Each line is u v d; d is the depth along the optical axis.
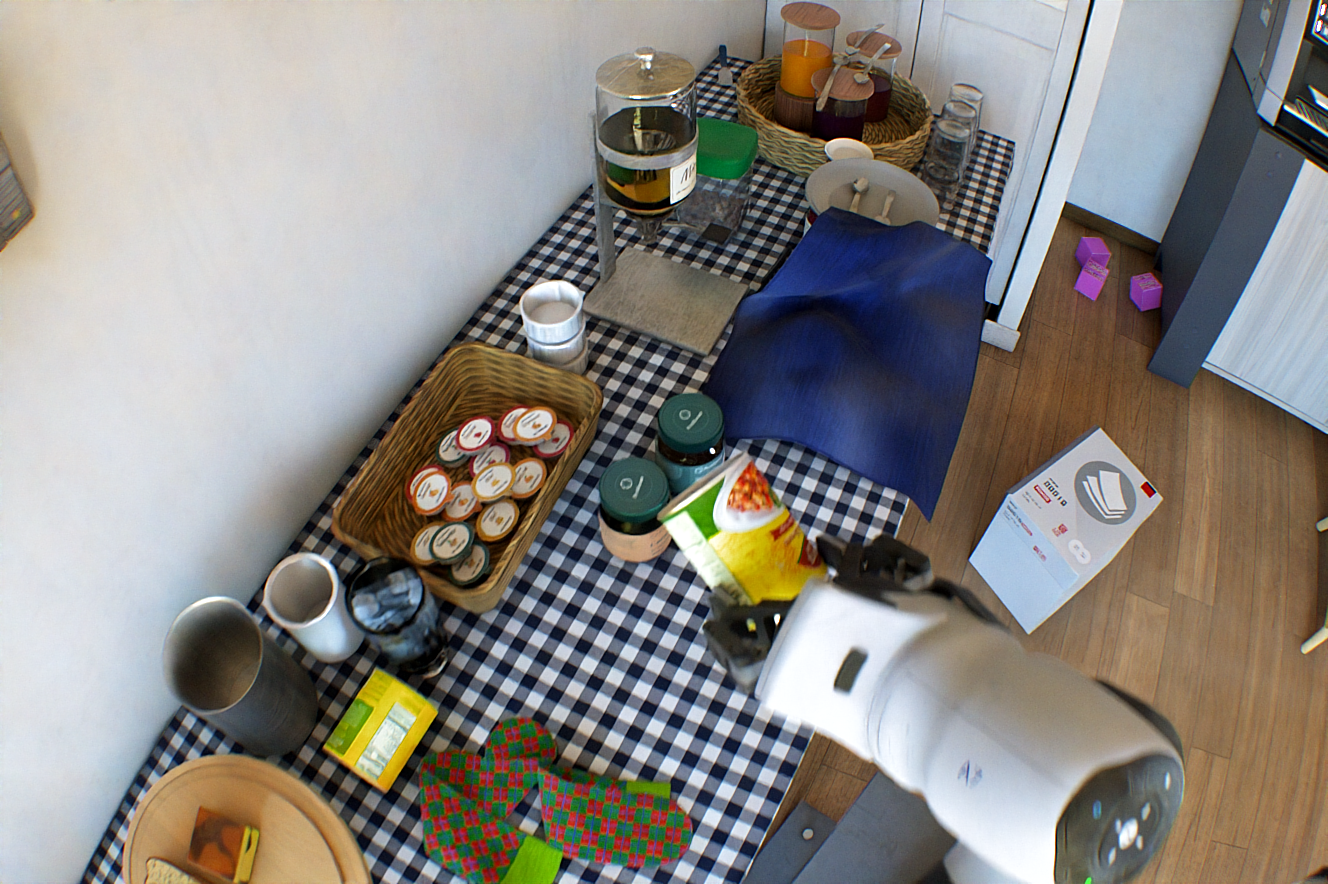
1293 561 1.631
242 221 0.671
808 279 1.028
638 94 0.810
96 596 0.623
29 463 0.511
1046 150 1.624
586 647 0.829
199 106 0.563
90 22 0.412
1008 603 1.614
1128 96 1.975
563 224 1.221
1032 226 1.754
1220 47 1.659
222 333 0.700
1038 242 1.777
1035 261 1.821
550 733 0.772
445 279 1.030
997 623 0.365
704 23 1.446
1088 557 1.389
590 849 0.692
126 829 0.668
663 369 1.047
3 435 0.476
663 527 0.844
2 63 0.349
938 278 1.131
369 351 0.937
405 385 1.034
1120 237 2.340
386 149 0.822
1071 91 1.457
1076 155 1.554
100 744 0.653
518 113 1.028
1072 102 1.465
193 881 0.558
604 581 0.874
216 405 0.724
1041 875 0.244
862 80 1.188
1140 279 2.128
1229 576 1.627
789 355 1.012
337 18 0.665
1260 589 1.595
